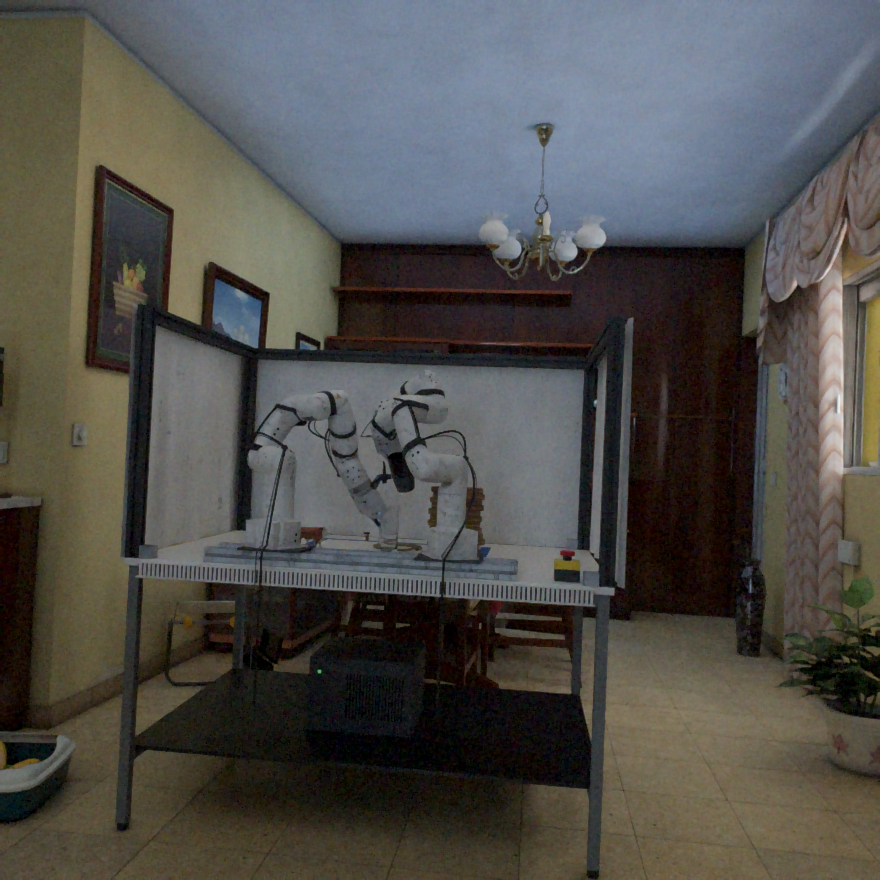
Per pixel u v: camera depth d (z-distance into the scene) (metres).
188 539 2.741
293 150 4.469
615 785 2.760
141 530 2.302
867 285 3.922
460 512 2.246
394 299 6.354
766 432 5.832
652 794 2.699
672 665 4.457
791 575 4.308
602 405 2.806
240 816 2.403
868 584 3.098
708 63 3.310
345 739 2.433
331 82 3.627
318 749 2.342
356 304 6.392
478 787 2.690
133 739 2.307
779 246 4.272
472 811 2.506
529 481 3.108
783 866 2.252
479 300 6.269
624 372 2.269
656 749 3.127
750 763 3.026
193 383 2.737
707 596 5.998
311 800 2.533
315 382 3.209
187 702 2.717
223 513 3.072
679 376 6.063
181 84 3.717
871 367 4.027
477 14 3.019
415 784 2.691
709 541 6.006
